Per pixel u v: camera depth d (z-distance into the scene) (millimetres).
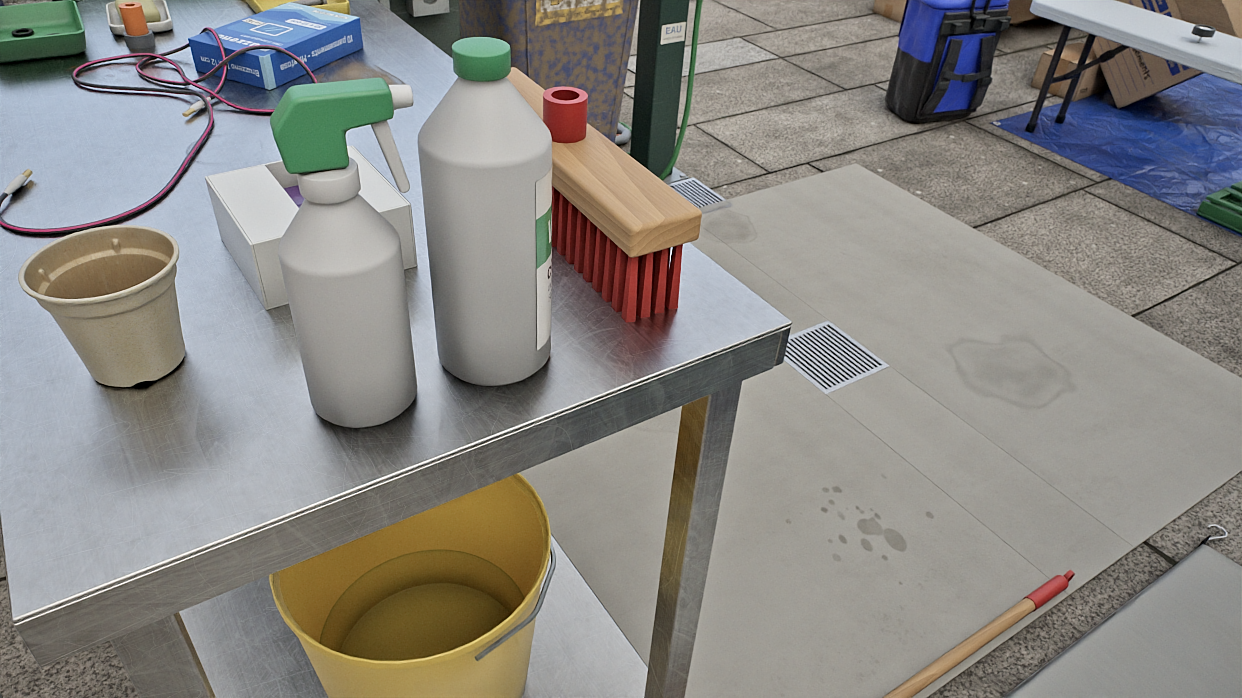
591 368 642
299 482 538
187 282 701
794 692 1310
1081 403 1893
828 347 2004
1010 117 3188
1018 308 2178
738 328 692
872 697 1311
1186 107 3370
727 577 1472
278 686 1065
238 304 681
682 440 780
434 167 522
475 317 579
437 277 576
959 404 1868
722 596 1441
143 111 953
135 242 609
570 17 2031
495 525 1078
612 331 680
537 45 2030
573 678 1095
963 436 1787
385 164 884
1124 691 1323
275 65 1014
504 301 573
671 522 848
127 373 589
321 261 499
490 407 602
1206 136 3147
